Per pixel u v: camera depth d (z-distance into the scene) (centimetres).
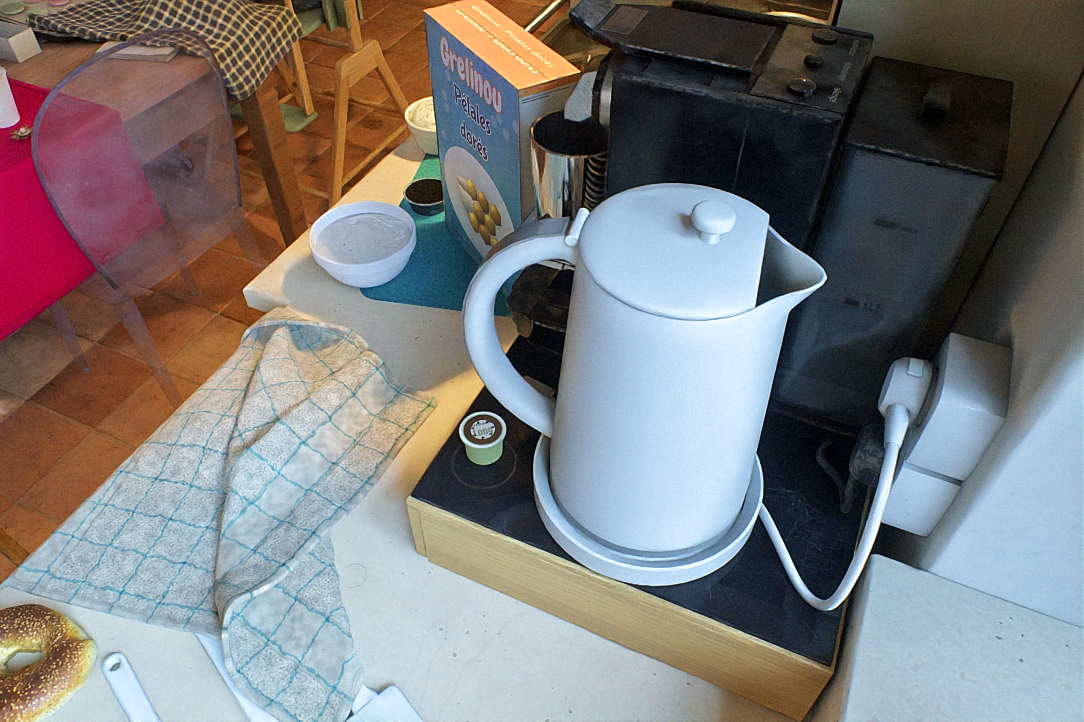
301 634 61.2
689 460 48.2
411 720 57.9
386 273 88.2
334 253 88.5
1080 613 50.6
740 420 47.5
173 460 73.4
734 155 49.9
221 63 166.0
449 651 62.1
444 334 86.5
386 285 91.5
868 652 49.9
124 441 189.5
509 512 59.8
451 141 86.4
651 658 61.8
